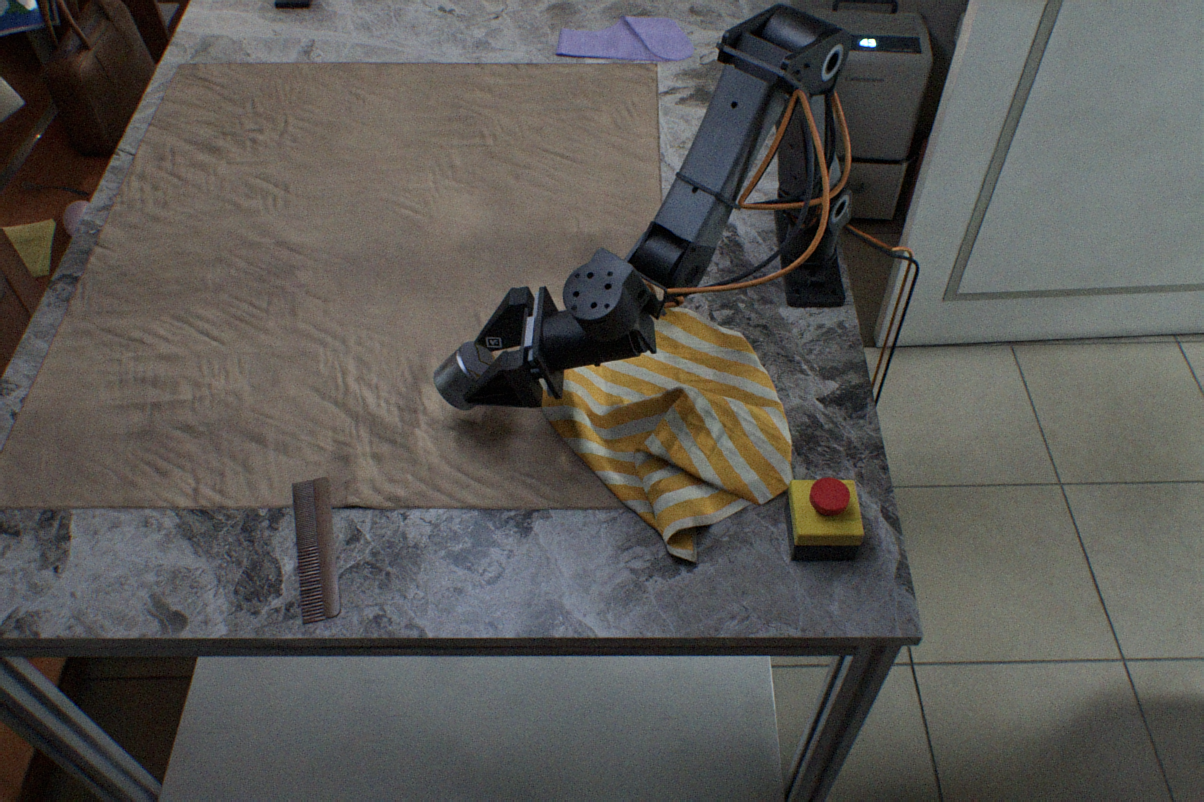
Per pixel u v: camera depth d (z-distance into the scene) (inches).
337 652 41.75
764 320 50.47
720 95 38.80
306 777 60.57
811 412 46.77
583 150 59.13
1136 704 72.65
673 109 61.67
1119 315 92.51
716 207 39.41
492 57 65.34
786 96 38.94
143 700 73.30
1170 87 73.33
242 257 53.53
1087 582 78.87
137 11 91.79
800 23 39.16
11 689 45.43
